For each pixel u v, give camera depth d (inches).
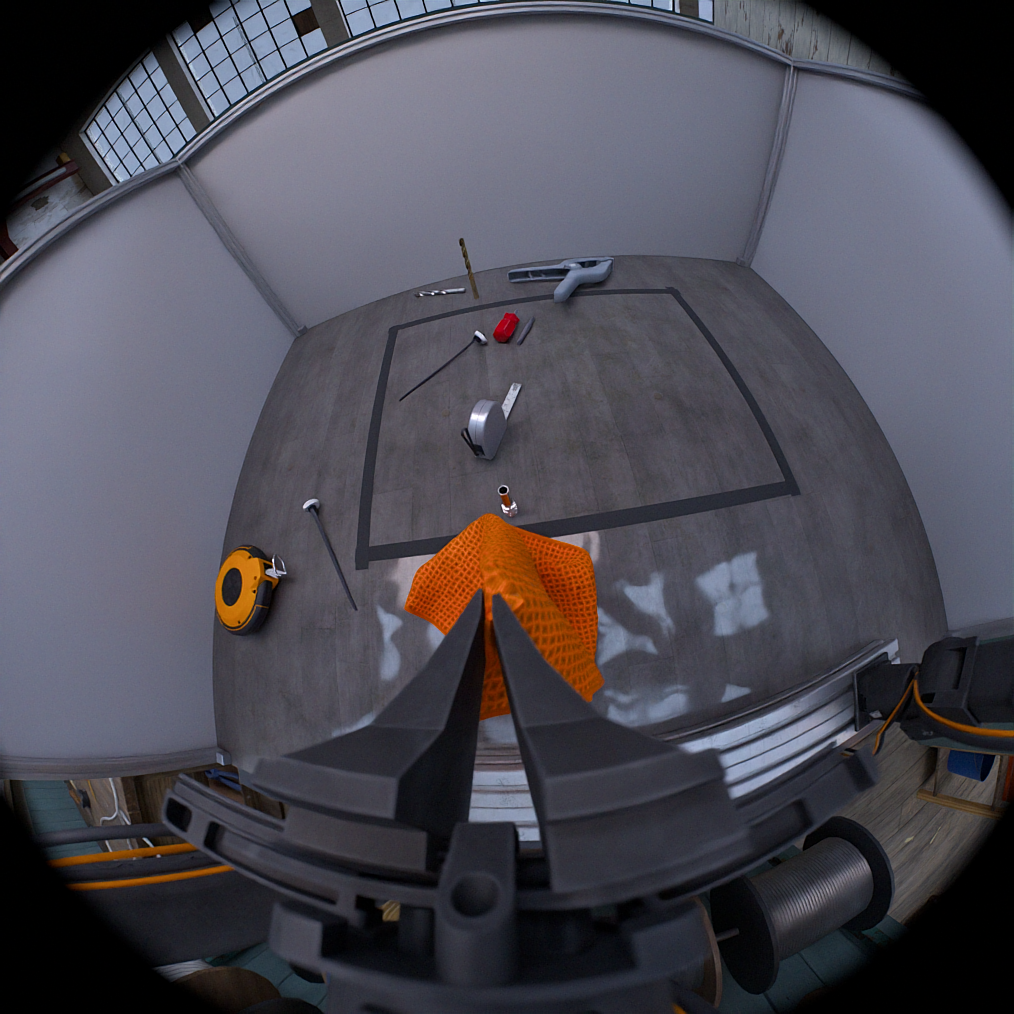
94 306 4.87
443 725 2.08
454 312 20.58
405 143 11.64
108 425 7.54
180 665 10.36
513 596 4.10
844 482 11.30
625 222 18.64
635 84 7.47
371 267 20.73
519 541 8.48
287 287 19.94
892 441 10.97
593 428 14.76
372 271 21.11
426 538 13.84
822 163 6.16
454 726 2.32
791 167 8.82
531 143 12.69
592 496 13.42
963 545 5.56
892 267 6.25
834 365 14.30
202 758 8.78
